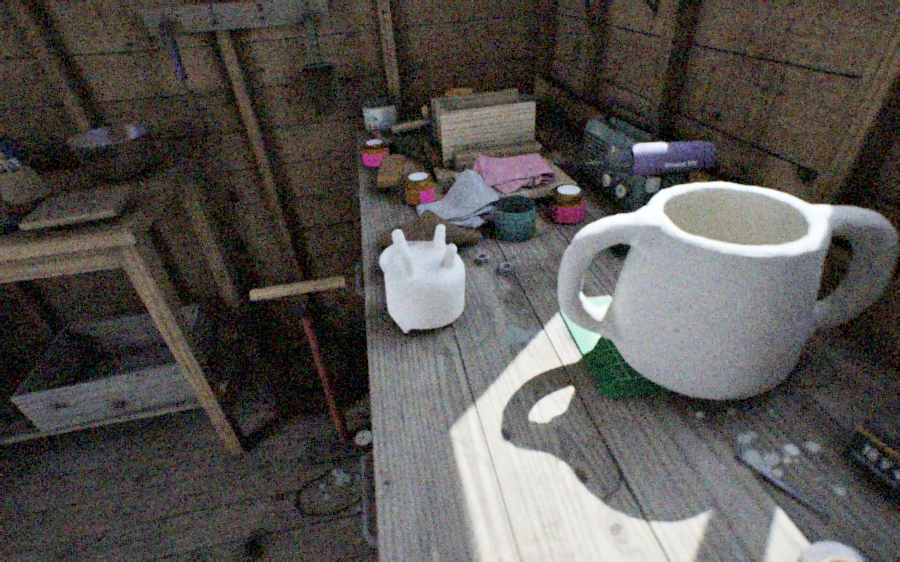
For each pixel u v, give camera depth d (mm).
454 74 1513
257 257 1742
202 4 1246
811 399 512
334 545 1284
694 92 884
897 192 572
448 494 446
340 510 1360
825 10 626
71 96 1322
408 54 1455
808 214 456
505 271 737
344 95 1487
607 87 1198
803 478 437
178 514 1391
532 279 727
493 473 461
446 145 1070
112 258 1112
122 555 1306
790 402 507
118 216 1102
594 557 391
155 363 1616
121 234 1041
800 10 659
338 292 1894
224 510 1390
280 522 1348
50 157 1436
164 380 1407
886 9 561
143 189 1235
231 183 1574
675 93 918
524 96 1360
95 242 1041
